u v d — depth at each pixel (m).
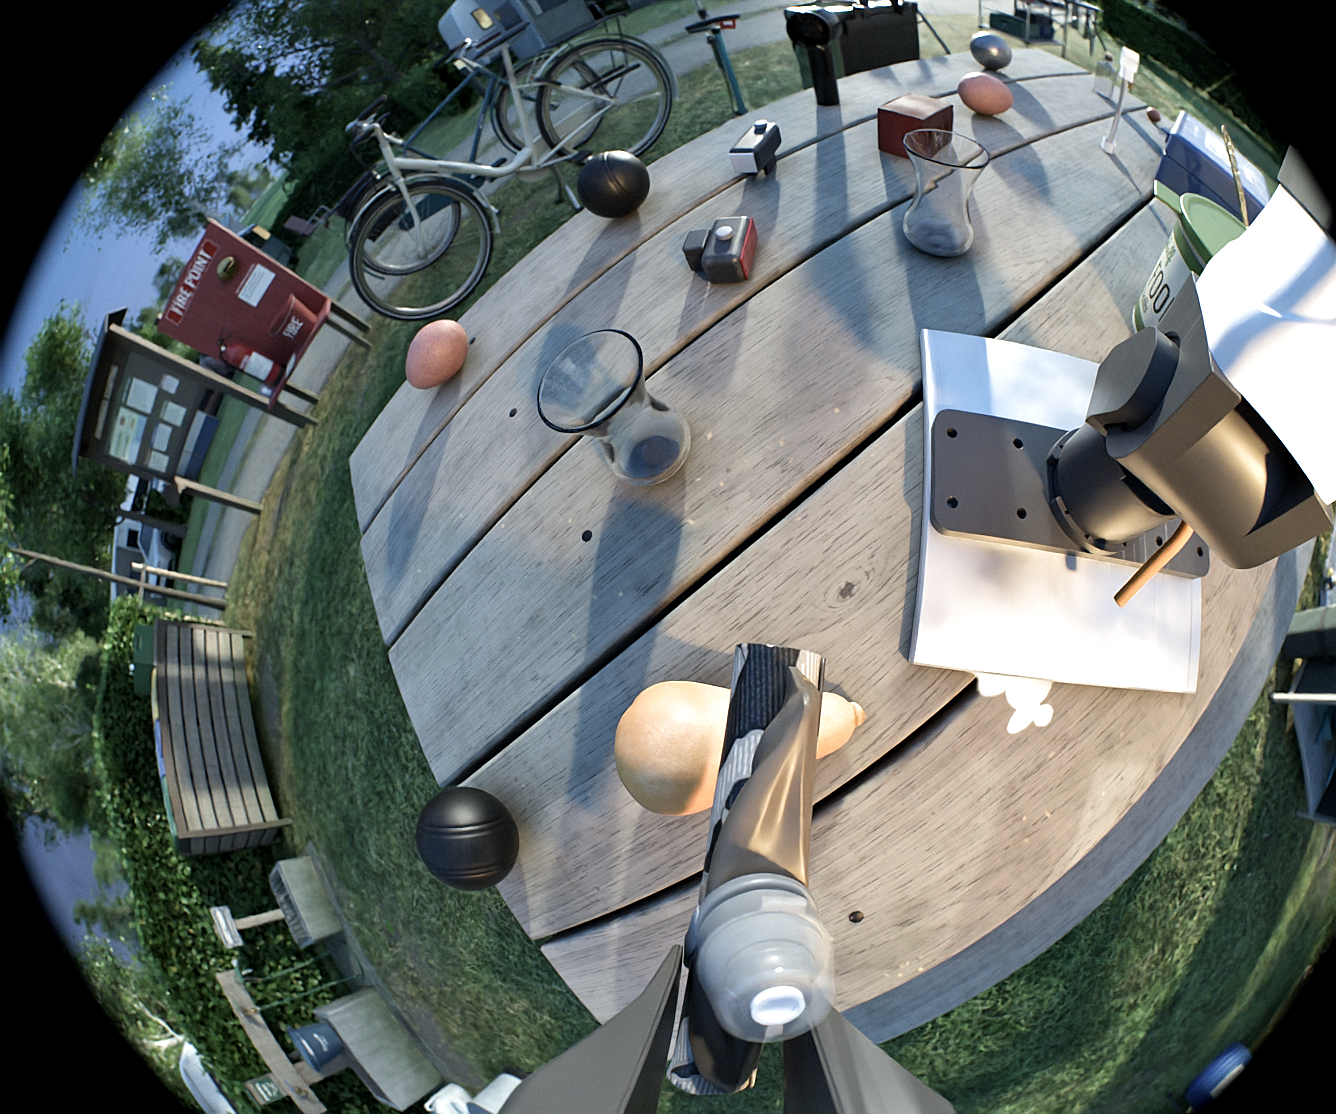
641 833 0.230
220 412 5.465
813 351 0.249
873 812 0.195
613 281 0.319
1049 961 0.550
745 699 0.120
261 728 1.839
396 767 1.252
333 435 1.893
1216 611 0.134
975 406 0.201
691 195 0.317
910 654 0.199
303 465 2.040
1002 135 0.225
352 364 2.031
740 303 0.281
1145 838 0.295
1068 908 0.317
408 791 1.227
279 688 1.725
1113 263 0.180
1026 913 0.340
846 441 0.234
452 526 0.323
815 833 0.202
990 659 0.180
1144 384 0.071
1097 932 0.511
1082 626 0.165
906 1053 0.599
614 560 0.266
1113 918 0.505
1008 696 0.182
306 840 1.498
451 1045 0.989
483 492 0.317
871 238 0.251
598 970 0.220
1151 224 0.160
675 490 0.261
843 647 0.216
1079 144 0.190
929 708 0.196
